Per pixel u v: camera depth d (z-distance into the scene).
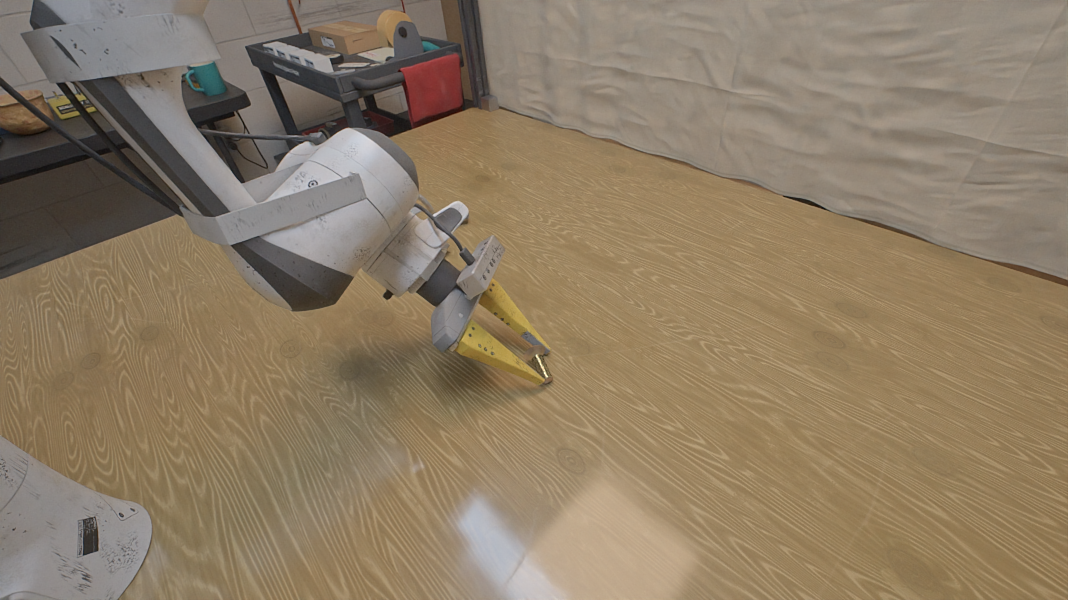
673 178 0.985
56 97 1.640
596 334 0.650
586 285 0.733
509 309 0.600
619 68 1.045
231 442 0.554
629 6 0.948
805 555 0.419
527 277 0.759
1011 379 0.546
